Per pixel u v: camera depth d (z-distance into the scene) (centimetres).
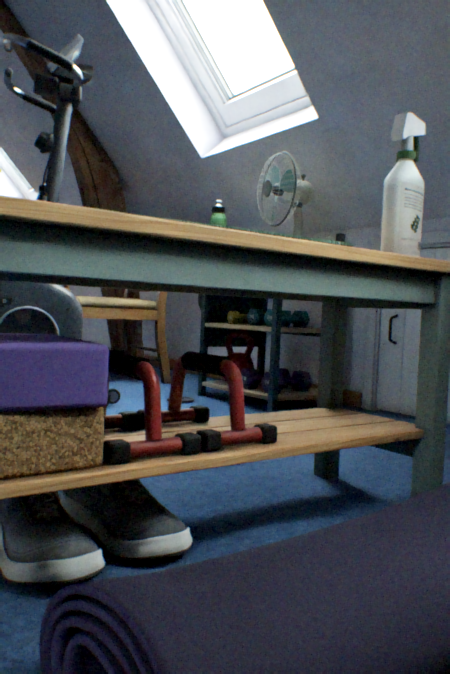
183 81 254.7
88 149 308.5
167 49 249.3
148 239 70.0
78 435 68.9
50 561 69.6
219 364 88.0
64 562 69.5
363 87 183.6
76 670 46.9
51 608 51.6
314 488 117.8
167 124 262.1
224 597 48.2
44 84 204.0
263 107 241.4
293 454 87.3
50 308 203.5
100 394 68.8
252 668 42.2
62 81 207.9
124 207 323.9
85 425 69.3
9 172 471.6
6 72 212.0
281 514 101.6
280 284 82.5
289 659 44.2
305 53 189.0
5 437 63.9
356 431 100.8
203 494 110.7
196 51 245.7
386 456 148.2
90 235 65.8
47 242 63.0
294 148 221.0
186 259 73.3
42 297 202.4
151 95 255.4
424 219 204.0
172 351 341.3
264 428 87.2
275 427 88.3
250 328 213.1
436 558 61.7
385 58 172.2
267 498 110.0
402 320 211.1
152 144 280.6
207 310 237.7
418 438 105.0
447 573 59.9
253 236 76.8
